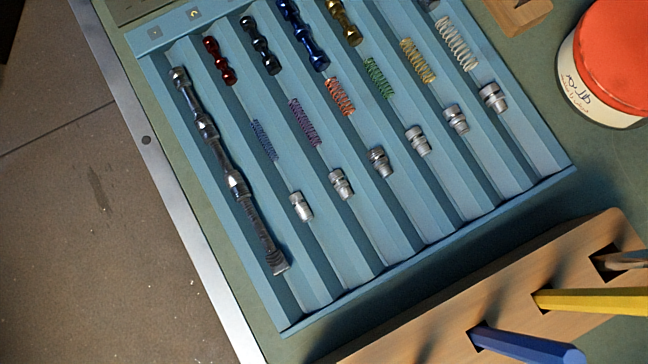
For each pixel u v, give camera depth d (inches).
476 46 13.87
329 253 12.99
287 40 13.93
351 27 13.88
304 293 12.67
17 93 51.18
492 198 13.06
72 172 49.41
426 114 13.45
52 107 50.84
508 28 14.15
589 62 12.42
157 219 48.39
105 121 50.50
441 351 10.31
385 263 12.95
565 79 13.52
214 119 13.57
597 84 12.32
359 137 13.63
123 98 14.09
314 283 12.54
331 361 10.91
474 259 13.11
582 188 13.49
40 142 50.08
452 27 13.84
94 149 49.89
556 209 13.37
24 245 47.94
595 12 12.70
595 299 8.20
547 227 13.27
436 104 13.73
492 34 14.44
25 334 46.22
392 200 13.15
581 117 13.90
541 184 12.96
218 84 13.75
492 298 10.52
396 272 12.51
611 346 12.64
